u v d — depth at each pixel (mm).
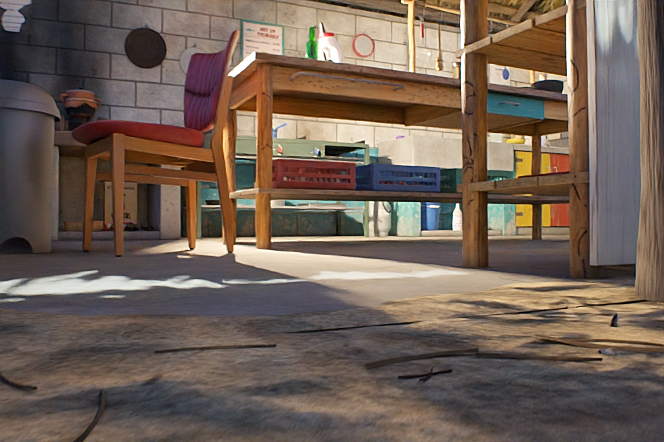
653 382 413
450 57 5972
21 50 4285
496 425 327
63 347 535
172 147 2147
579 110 1182
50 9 4371
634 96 1185
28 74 4306
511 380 425
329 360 492
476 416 343
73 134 2157
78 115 4028
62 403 372
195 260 1788
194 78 2512
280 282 1125
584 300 857
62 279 1163
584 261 1174
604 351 515
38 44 4336
